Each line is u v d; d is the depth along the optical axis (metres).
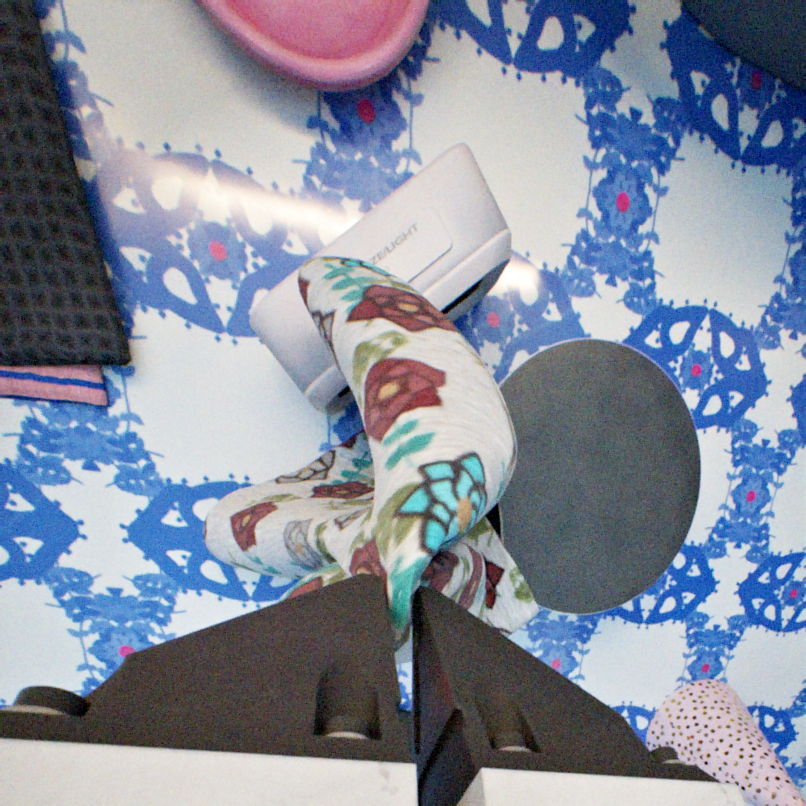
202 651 0.063
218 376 0.283
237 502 0.270
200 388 0.283
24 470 0.275
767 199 0.326
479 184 0.229
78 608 0.307
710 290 0.338
